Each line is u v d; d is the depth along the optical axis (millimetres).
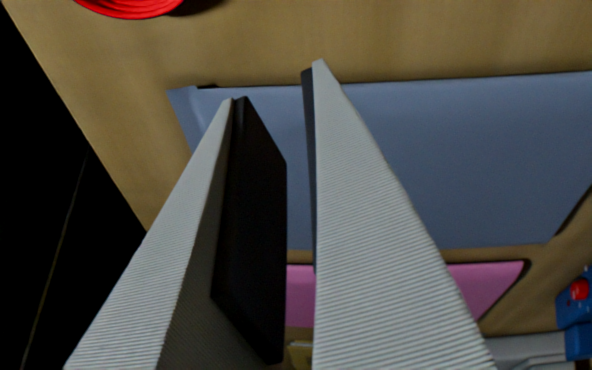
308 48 272
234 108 68
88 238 3095
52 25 310
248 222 52
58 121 2176
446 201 323
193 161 60
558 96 227
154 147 385
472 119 256
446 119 262
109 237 3054
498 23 223
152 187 434
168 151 384
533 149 260
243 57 290
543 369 527
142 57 312
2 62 1958
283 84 298
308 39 267
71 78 345
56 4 296
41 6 300
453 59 248
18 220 1755
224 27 276
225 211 52
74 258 2954
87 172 2465
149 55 309
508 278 402
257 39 277
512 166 277
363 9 242
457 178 300
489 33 229
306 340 732
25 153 2479
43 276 2933
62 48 324
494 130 257
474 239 355
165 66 312
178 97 319
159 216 53
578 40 212
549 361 524
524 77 232
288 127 302
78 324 2659
